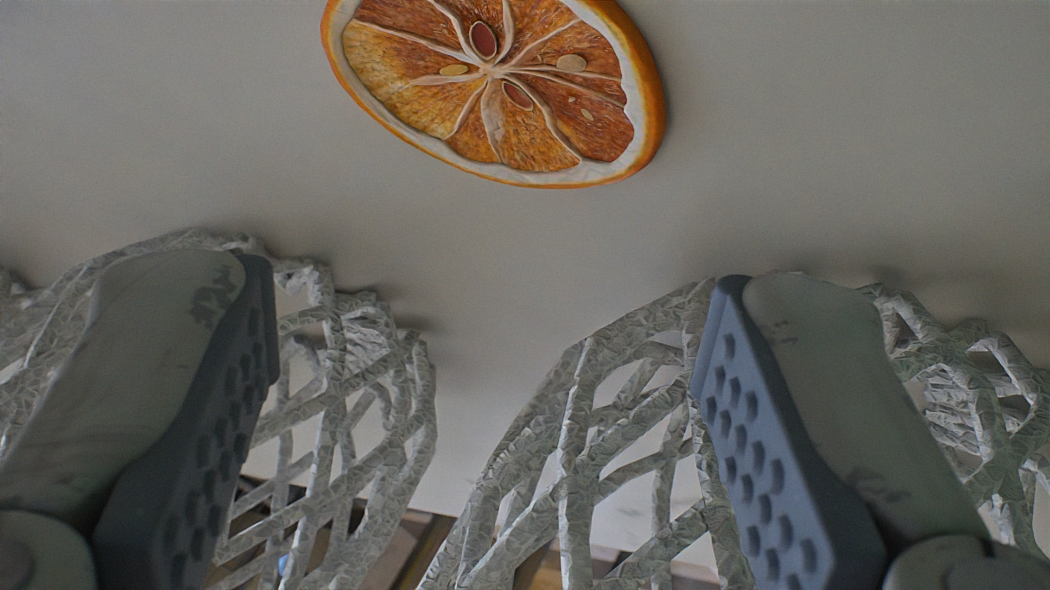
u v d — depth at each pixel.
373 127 0.182
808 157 0.148
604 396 0.236
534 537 0.141
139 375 0.077
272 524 0.194
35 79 0.212
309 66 0.174
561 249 0.192
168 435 0.073
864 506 0.072
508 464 0.157
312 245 0.228
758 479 0.083
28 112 0.225
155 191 0.234
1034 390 0.152
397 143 0.183
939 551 0.068
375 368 0.215
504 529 0.190
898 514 0.071
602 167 0.164
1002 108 0.129
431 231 0.204
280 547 0.262
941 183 0.143
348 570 0.214
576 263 0.194
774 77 0.138
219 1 0.168
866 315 0.091
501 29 0.148
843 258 0.164
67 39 0.195
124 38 0.187
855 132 0.141
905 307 0.157
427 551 1.453
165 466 0.070
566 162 0.168
